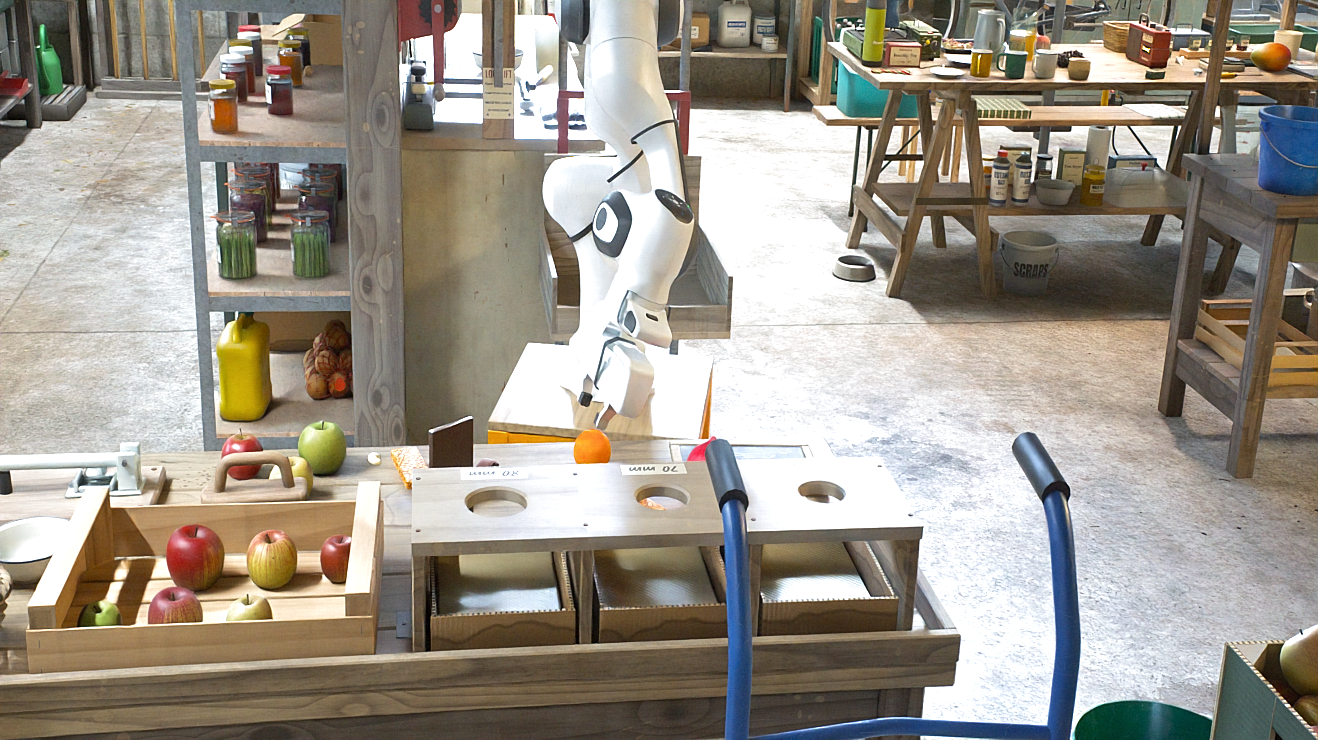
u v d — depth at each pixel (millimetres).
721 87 9334
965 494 4401
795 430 4764
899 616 1981
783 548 2163
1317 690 1720
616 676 1881
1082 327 5756
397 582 2070
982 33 6051
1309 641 1724
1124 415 4992
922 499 4359
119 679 1780
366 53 3780
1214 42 4699
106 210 6572
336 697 1831
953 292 6073
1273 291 4414
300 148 3998
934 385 5159
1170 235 6931
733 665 1499
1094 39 8929
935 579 3937
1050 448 4725
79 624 1855
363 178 3871
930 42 6033
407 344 4280
